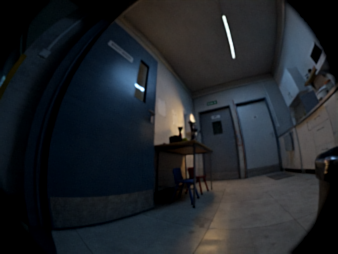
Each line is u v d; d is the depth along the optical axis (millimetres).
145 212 871
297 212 276
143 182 975
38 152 354
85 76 647
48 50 455
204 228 542
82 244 261
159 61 2160
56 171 409
